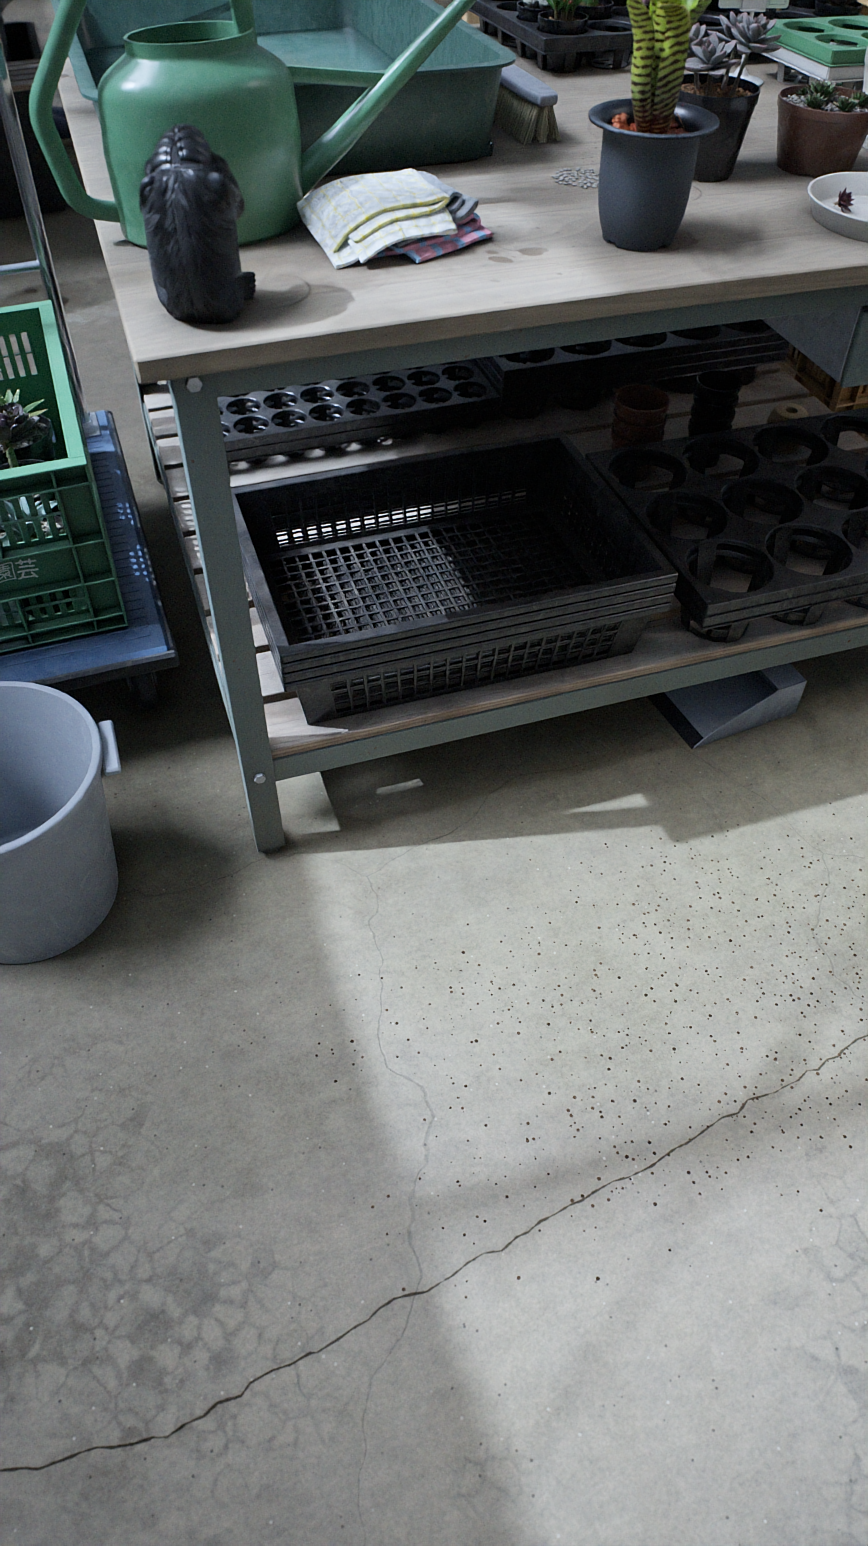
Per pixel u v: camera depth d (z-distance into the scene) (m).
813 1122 1.222
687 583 1.431
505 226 1.108
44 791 1.463
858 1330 1.067
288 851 1.490
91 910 1.364
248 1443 0.998
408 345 1.005
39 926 1.304
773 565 1.452
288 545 1.544
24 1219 1.141
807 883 1.456
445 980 1.350
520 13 1.546
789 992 1.339
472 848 1.495
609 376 1.871
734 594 1.407
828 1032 1.301
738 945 1.387
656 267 1.038
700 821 1.531
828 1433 1.003
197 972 1.356
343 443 1.806
